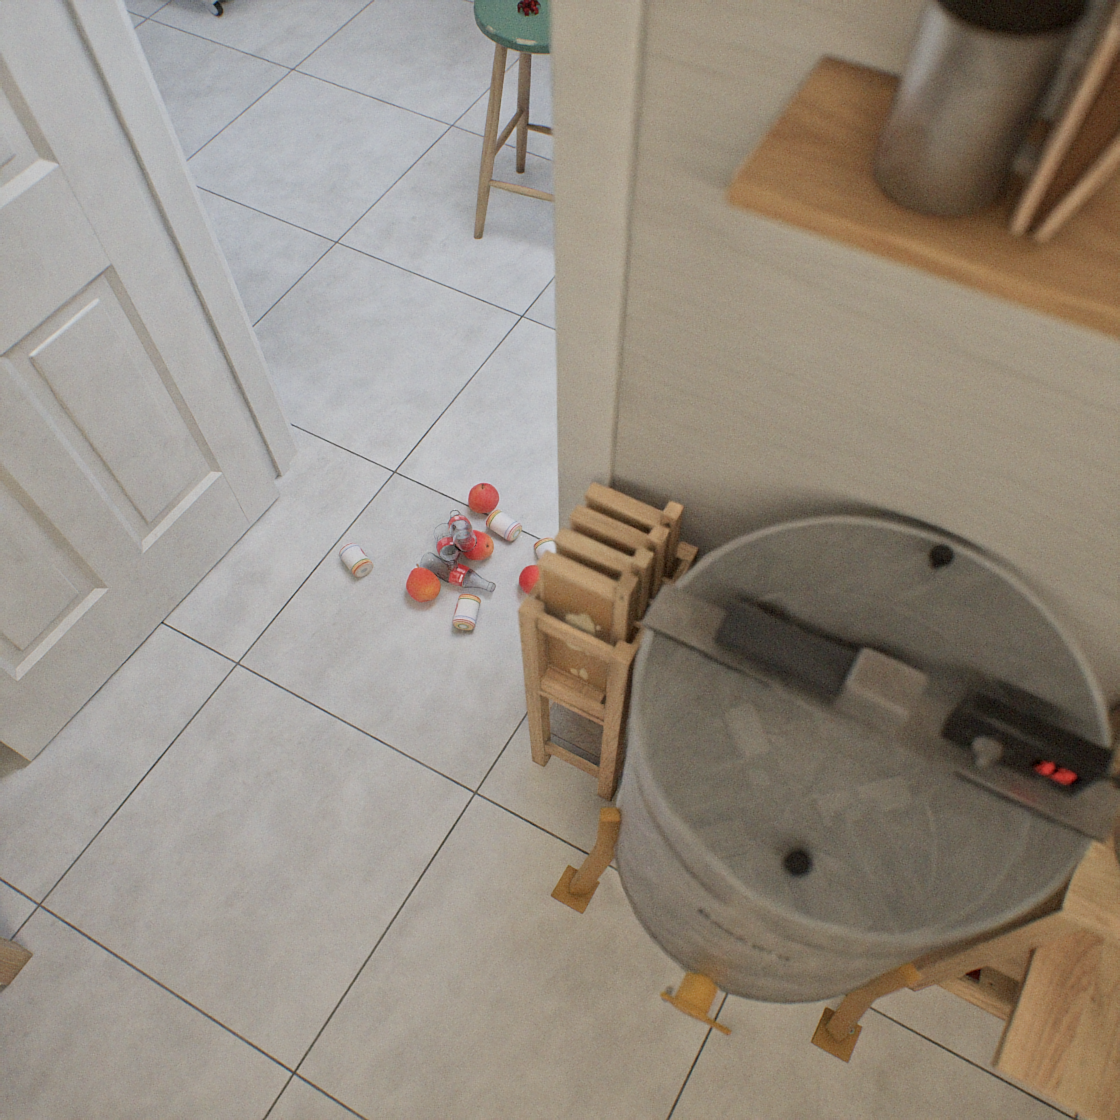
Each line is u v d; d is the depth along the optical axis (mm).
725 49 946
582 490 1693
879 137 839
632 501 1455
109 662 2187
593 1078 1815
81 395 1759
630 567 1399
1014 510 1245
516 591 2319
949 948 1642
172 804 2078
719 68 965
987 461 1202
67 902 1982
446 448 2527
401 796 2080
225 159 3093
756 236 1104
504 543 2385
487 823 2050
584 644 1477
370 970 1912
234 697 2196
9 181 1455
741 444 1410
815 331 1173
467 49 3358
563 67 1031
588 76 1024
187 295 1855
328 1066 1831
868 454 1296
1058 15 649
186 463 2095
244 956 1927
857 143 835
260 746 2139
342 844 2032
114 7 1509
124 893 1990
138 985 1904
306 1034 1858
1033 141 834
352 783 2096
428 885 1990
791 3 880
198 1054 1843
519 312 2757
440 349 2693
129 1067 1834
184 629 2281
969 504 1277
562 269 1277
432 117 3181
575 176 1141
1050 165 718
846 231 794
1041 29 653
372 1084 1815
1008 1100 1789
